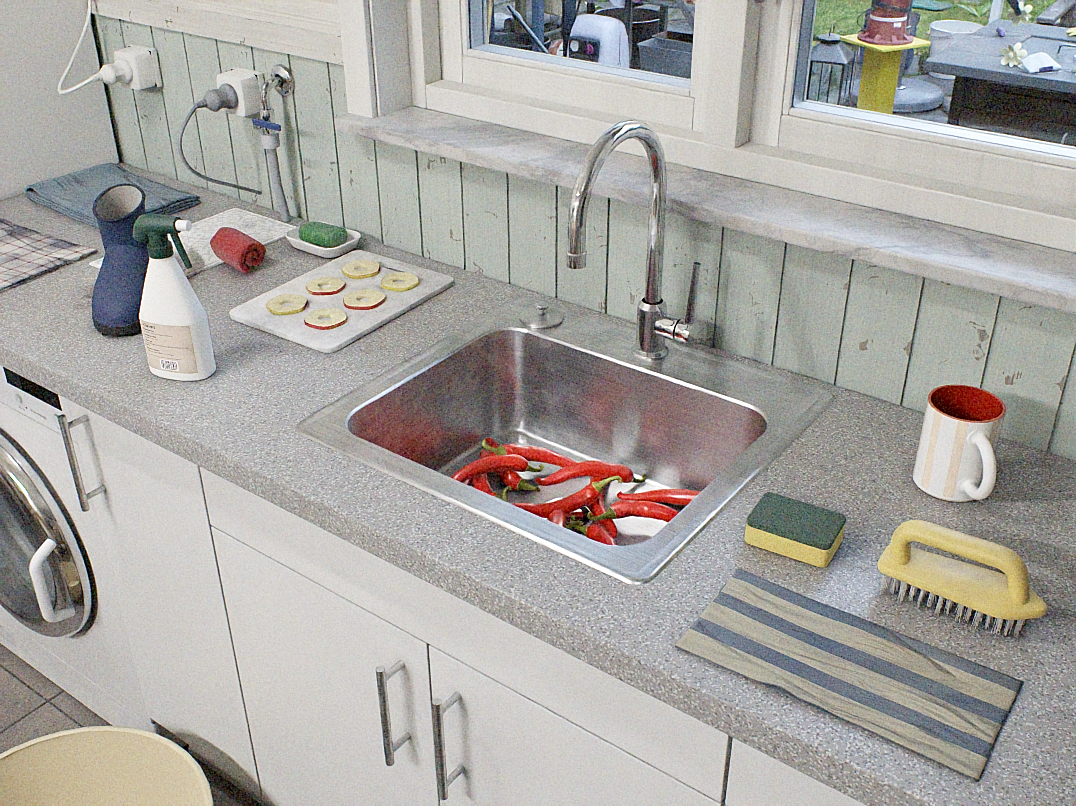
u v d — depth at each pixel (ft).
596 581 3.933
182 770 6.010
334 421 4.840
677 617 3.772
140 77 7.061
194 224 6.766
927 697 3.442
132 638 6.346
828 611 3.781
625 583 3.923
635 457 5.430
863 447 4.653
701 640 3.659
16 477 6.153
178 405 4.978
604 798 4.258
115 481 5.642
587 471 5.243
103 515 5.895
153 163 7.645
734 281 5.237
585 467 5.240
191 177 7.452
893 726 3.339
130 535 5.799
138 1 6.966
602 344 5.428
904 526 3.771
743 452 4.622
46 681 7.641
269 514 4.871
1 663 7.793
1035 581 3.918
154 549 5.698
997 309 4.548
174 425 4.835
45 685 7.609
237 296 5.933
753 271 5.153
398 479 4.476
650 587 3.904
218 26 6.616
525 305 5.800
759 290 5.176
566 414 5.600
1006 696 3.439
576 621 3.758
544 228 5.797
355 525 4.263
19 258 6.334
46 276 6.167
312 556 4.801
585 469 5.238
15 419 6.123
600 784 4.236
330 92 6.336
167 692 6.367
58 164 7.429
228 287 6.030
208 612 5.627
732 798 3.813
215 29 6.643
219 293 5.966
